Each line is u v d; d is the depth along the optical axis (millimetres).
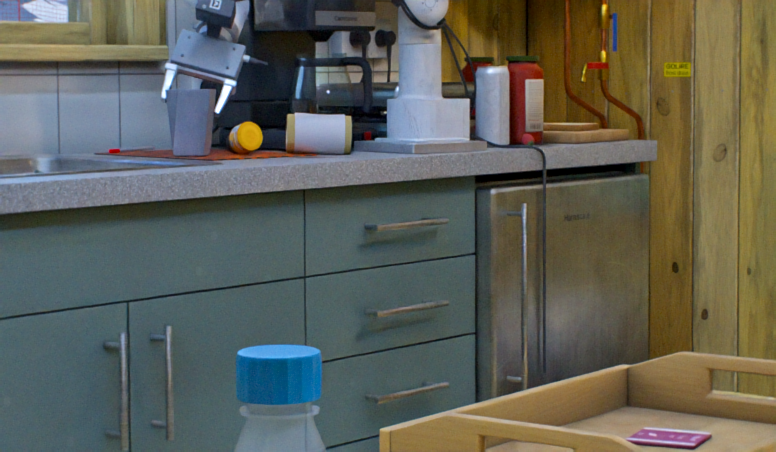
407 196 3299
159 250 2840
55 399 2696
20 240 2633
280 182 2984
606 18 4163
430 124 3388
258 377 645
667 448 1532
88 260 2731
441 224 3378
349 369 3198
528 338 3538
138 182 2747
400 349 3304
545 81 4521
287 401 644
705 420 1651
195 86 3625
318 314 3130
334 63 3457
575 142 3717
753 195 4175
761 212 4165
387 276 3266
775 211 4143
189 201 2884
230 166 2957
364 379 3231
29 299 2650
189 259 2890
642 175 3831
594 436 1313
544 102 4527
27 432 2659
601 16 4164
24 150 3351
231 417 2979
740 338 4220
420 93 3403
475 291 3475
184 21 3642
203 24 3332
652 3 4313
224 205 2944
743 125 4180
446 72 4309
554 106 4509
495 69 3551
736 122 4191
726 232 4225
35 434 2671
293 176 3007
